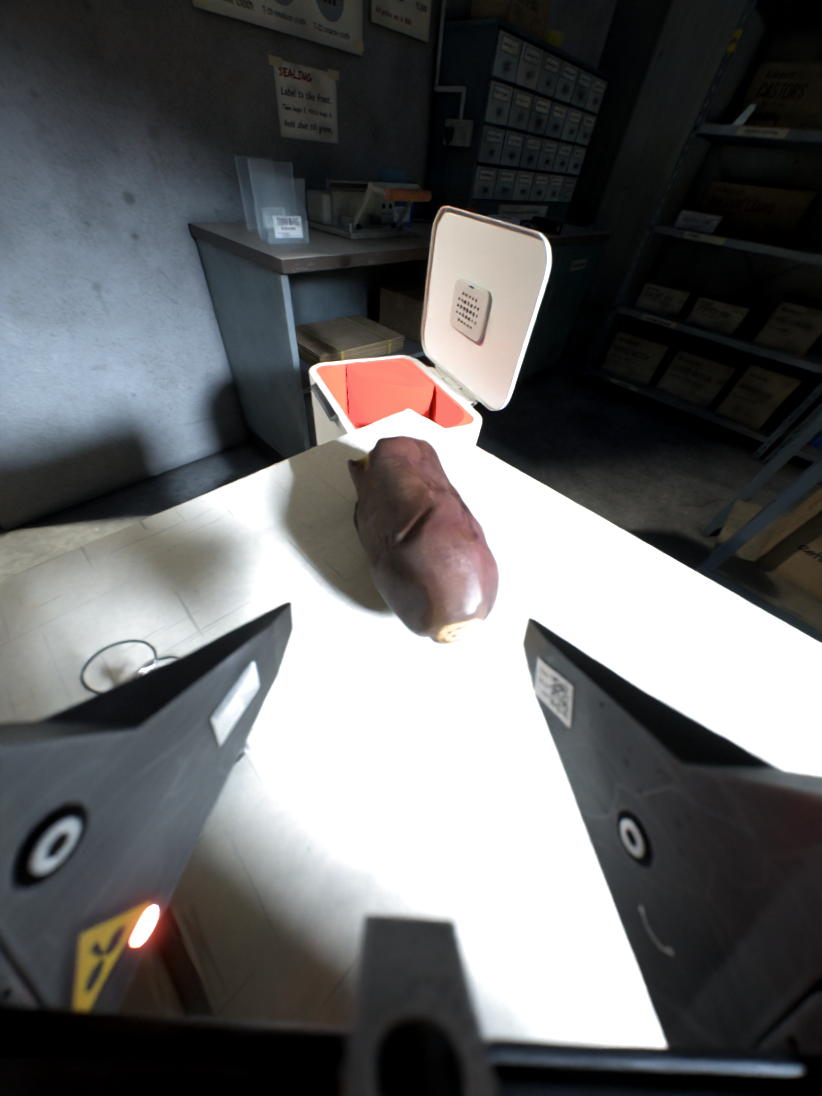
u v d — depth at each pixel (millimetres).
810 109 1609
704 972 52
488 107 1414
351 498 264
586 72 1661
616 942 122
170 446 1562
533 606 213
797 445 1272
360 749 155
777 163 1874
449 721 166
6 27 785
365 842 134
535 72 1473
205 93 1054
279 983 110
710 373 2178
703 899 52
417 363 881
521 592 219
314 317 1675
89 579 200
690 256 2270
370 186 1082
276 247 1029
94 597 193
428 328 870
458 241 693
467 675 181
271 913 120
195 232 1179
